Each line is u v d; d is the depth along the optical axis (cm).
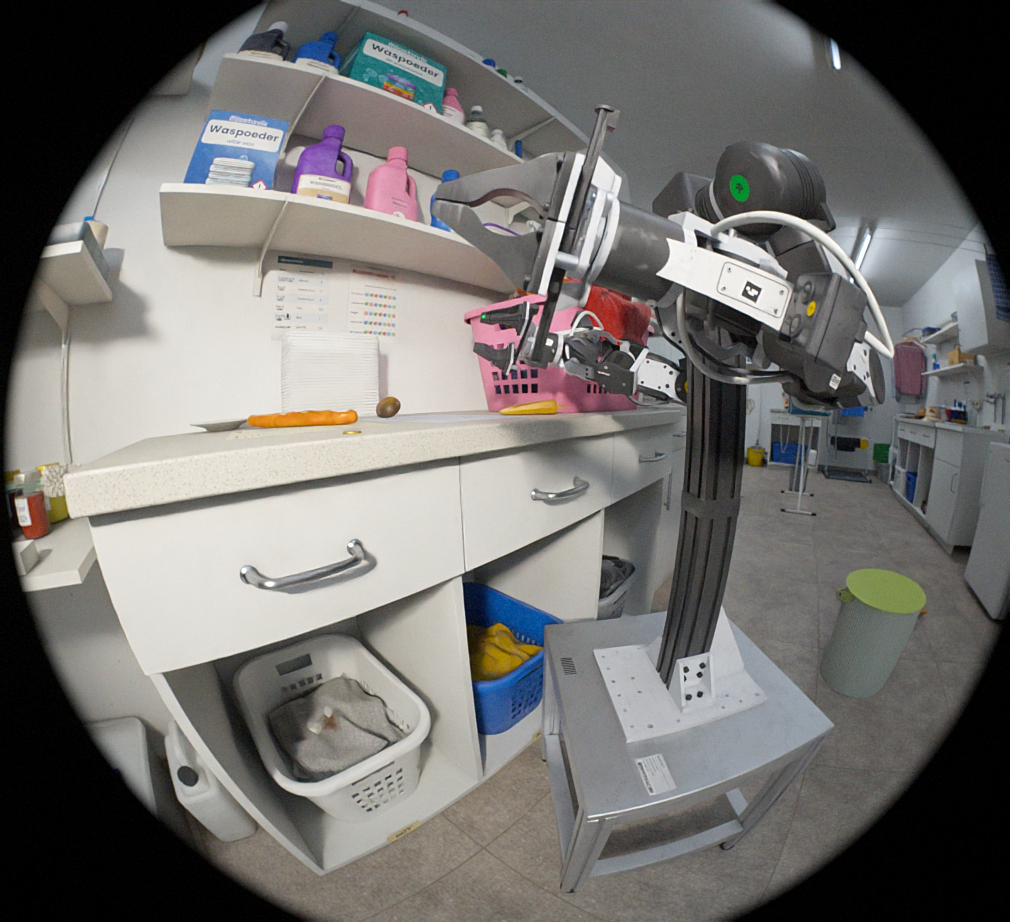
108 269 31.9
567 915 28.0
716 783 28.3
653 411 99.7
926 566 120.9
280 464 29.2
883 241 174.2
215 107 35.3
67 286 21.8
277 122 42.6
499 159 86.1
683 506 48.0
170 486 21.1
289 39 39.4
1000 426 92.3
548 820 55.1
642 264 17.6
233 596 27.2
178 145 36.2
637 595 129.1
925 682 52.2
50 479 20.4
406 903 28.9
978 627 53.4
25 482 17.1
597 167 16.7
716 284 16.5
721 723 38.6
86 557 21.4
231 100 36.0
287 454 29.7
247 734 54.6
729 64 77.9
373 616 78.2
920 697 48.1
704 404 43.0
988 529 70.7
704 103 111.3
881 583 75.9
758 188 23.2
